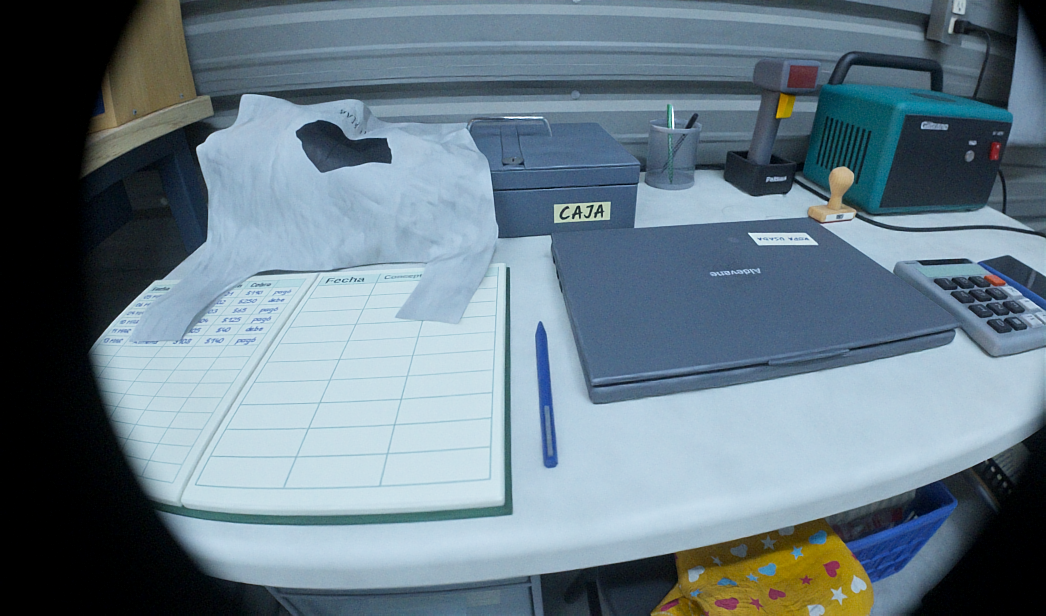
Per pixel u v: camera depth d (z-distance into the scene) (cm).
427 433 26.1
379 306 38.0
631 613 40.7
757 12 72.6
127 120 44.9
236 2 58.9
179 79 55.2
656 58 72.0
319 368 30.7
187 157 60.7
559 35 68.1
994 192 97.7
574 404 29.9
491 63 68.3
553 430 27.2
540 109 73.3
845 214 58.2
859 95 59.7
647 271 41.2
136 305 36.2
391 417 27.1
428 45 65.5
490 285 41.3
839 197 57.6
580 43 69.0
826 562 40.0
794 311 35.6
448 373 30.8
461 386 29.7
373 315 36.8
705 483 24.5
